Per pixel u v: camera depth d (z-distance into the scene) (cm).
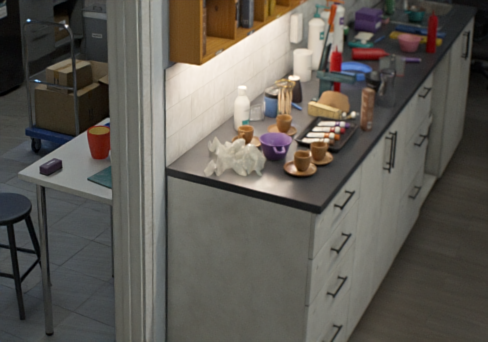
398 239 417.4
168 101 309.9
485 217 472.7
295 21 398.4
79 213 504.9
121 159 304.3
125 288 322.9
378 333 381.1
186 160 322.4
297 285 299.2
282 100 347.0
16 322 407.1
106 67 610.0
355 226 335.7
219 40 319.0
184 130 324.8
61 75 555.4
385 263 400.0
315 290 302.3
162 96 307.0
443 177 523.1
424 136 417.7
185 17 295.5
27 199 414.7
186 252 324.6
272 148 315.2
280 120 336.9
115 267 324.1
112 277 439.6
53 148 593.9
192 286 328.1
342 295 337.9
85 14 733.4
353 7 485.0
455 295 403.5
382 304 401.8
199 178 310.2
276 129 343.3
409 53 433.0
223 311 322.8
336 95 359.0
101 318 406.8
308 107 358.3
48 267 383.8
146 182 305.4
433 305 397.4
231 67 351.3
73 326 402.0
